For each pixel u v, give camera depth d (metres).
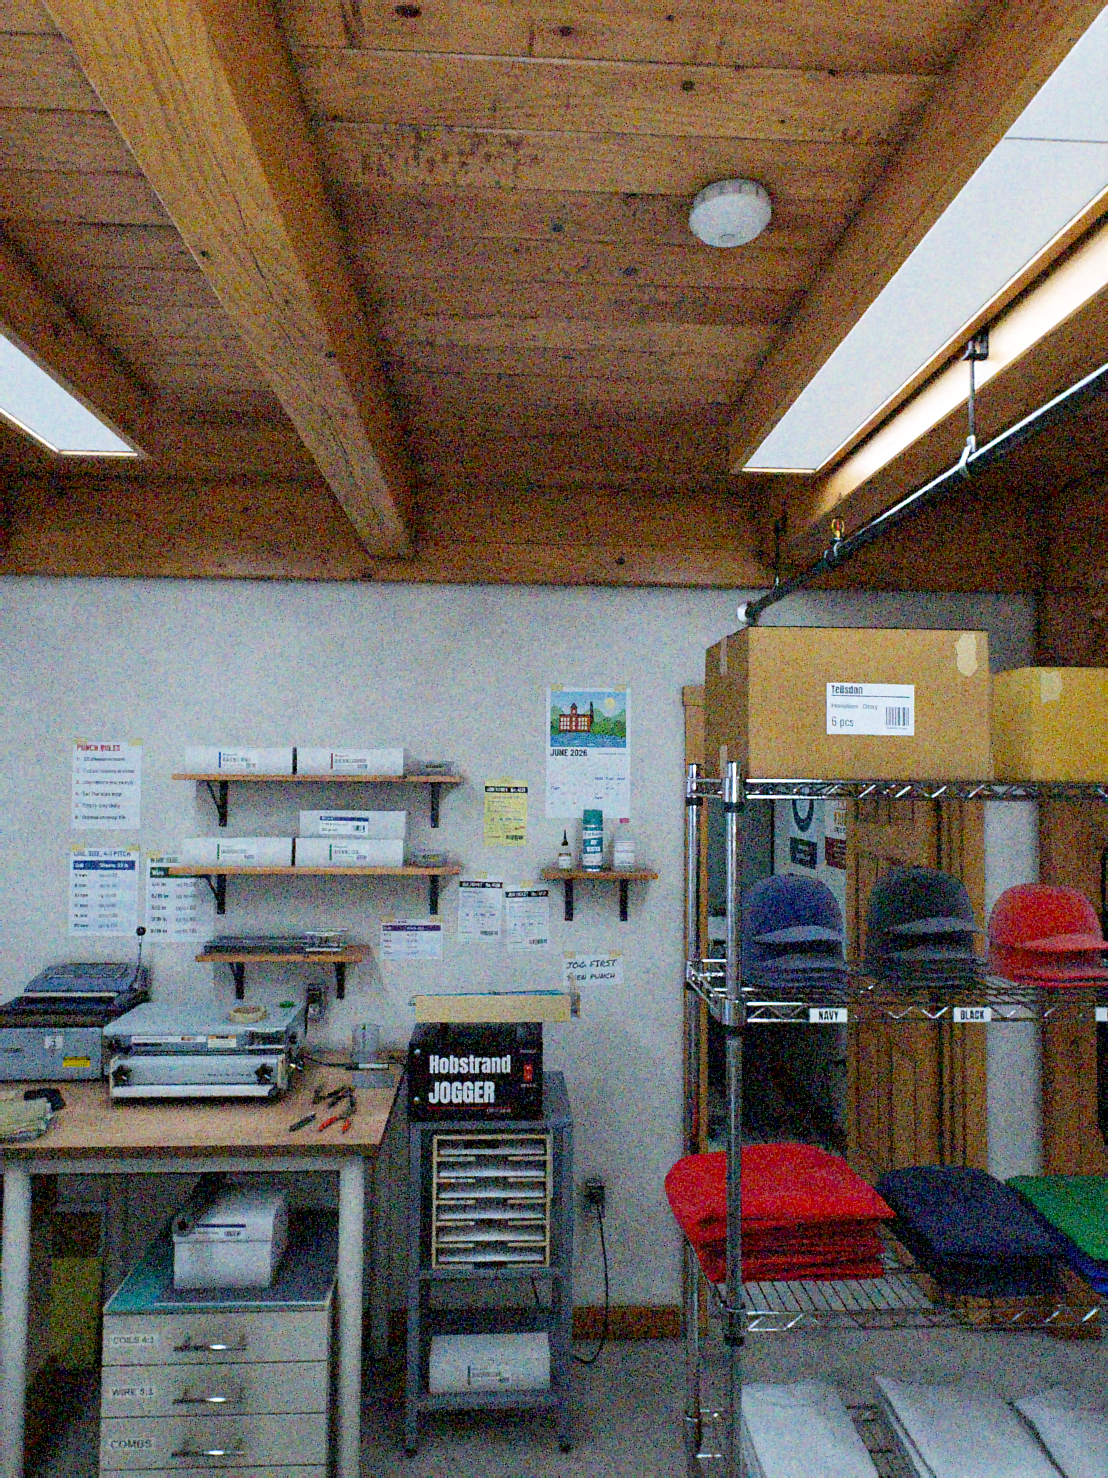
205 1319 2.194
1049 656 3.060
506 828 3.016
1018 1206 1.650
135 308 1.875
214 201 1.125
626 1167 2.993
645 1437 2.517
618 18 1.147
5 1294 2.209
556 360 2.093
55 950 2.932
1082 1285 2.980
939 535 3.068
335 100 1.291
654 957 3.024
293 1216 2.625
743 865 5.639
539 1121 2.488
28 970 2.926
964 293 1.517
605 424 2.472
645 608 3.069
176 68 0.913
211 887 2.857
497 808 3.017
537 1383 2.501
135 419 2.211
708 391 2.255
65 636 2.972
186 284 1.781
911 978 1.593
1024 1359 2.870
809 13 1.137
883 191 1.429
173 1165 2.258
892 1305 3.158
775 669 1.544
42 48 1.203
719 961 1.848
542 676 3.043
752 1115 4.614
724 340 1.991
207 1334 2.193
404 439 2.596
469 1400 2.454
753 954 1.653
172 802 2.968
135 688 2.977
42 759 2.954
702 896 3.024
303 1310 2.210
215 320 1.922
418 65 1.226
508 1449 2.468
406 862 2.967
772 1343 2.940
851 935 3.992
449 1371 2.487
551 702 3.040
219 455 2.740
